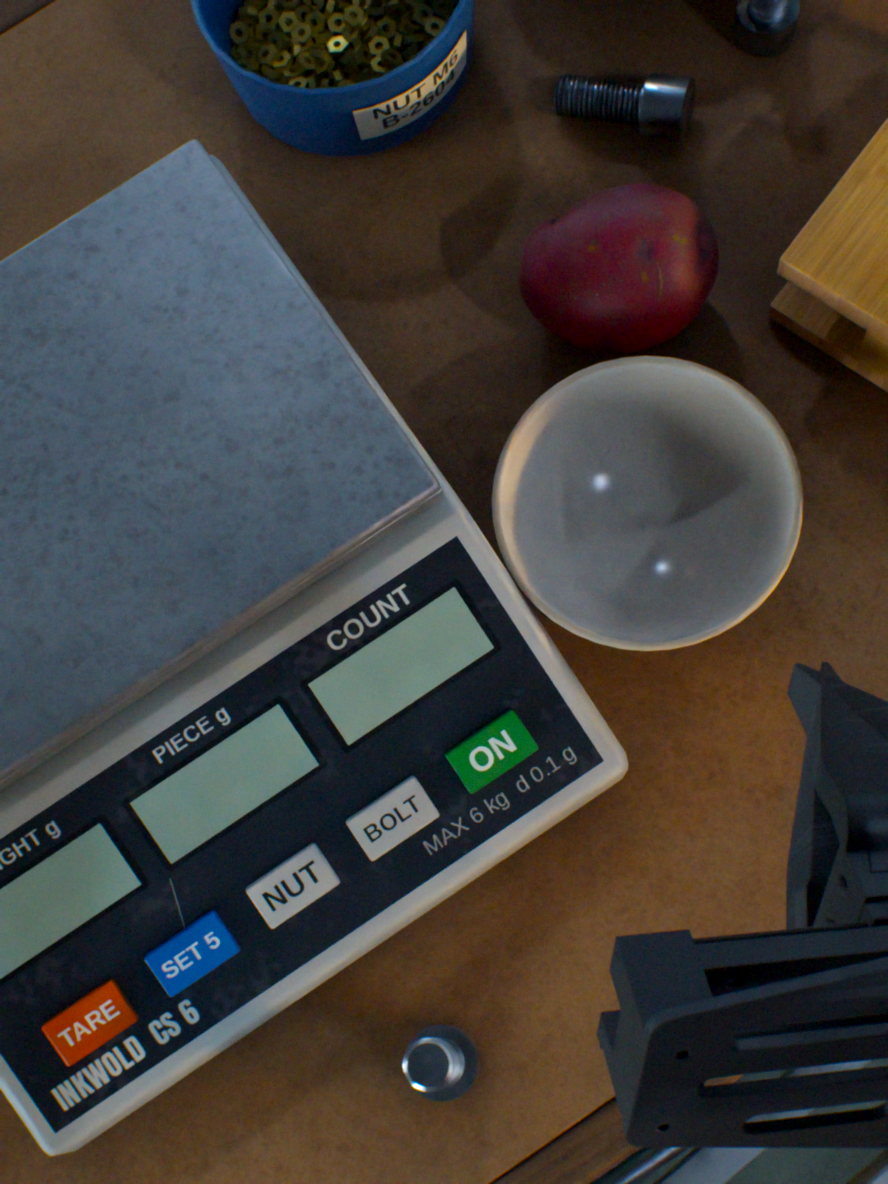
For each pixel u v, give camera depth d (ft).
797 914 1.213
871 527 2.399
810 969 1.059
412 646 2.199
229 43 2.673
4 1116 2.303
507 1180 2.207
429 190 2.629
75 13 2.795
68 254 2.307
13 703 2.134
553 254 2.360
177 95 2.729
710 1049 1.002
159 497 2.191
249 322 2.247
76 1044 2.158
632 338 2.386
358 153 2.636
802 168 2.568
